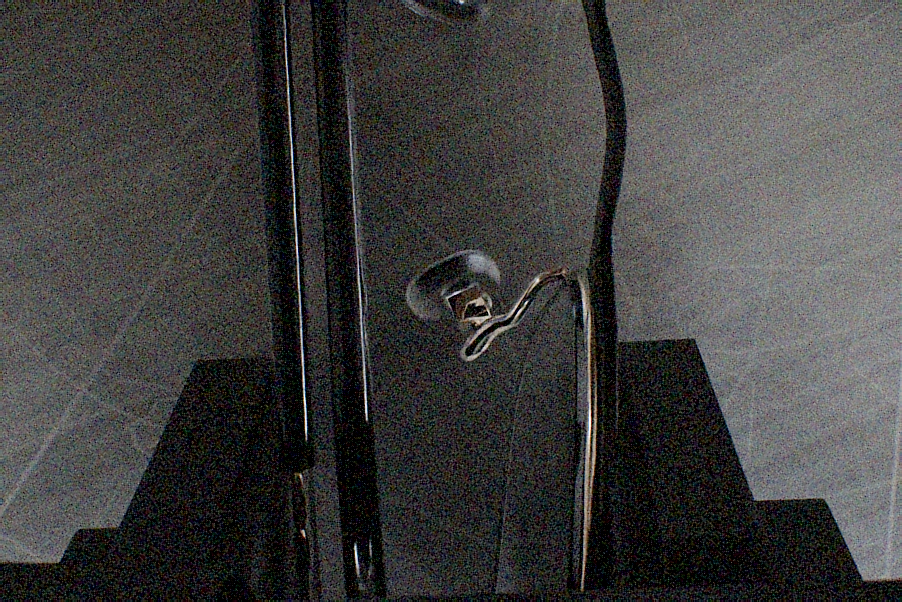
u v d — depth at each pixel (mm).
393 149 158
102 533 133
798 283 158
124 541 108
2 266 158
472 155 158
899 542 158
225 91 158
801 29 157
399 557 158
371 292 158
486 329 136
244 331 158
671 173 157
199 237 158
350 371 123
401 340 158
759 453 158
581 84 157
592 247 128
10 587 68
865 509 158
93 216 158
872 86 157
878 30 157
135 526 110
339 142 123
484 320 137
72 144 158
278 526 122
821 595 66
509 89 157
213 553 110
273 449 126
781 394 158
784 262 158
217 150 158
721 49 157
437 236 158
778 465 158
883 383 158
